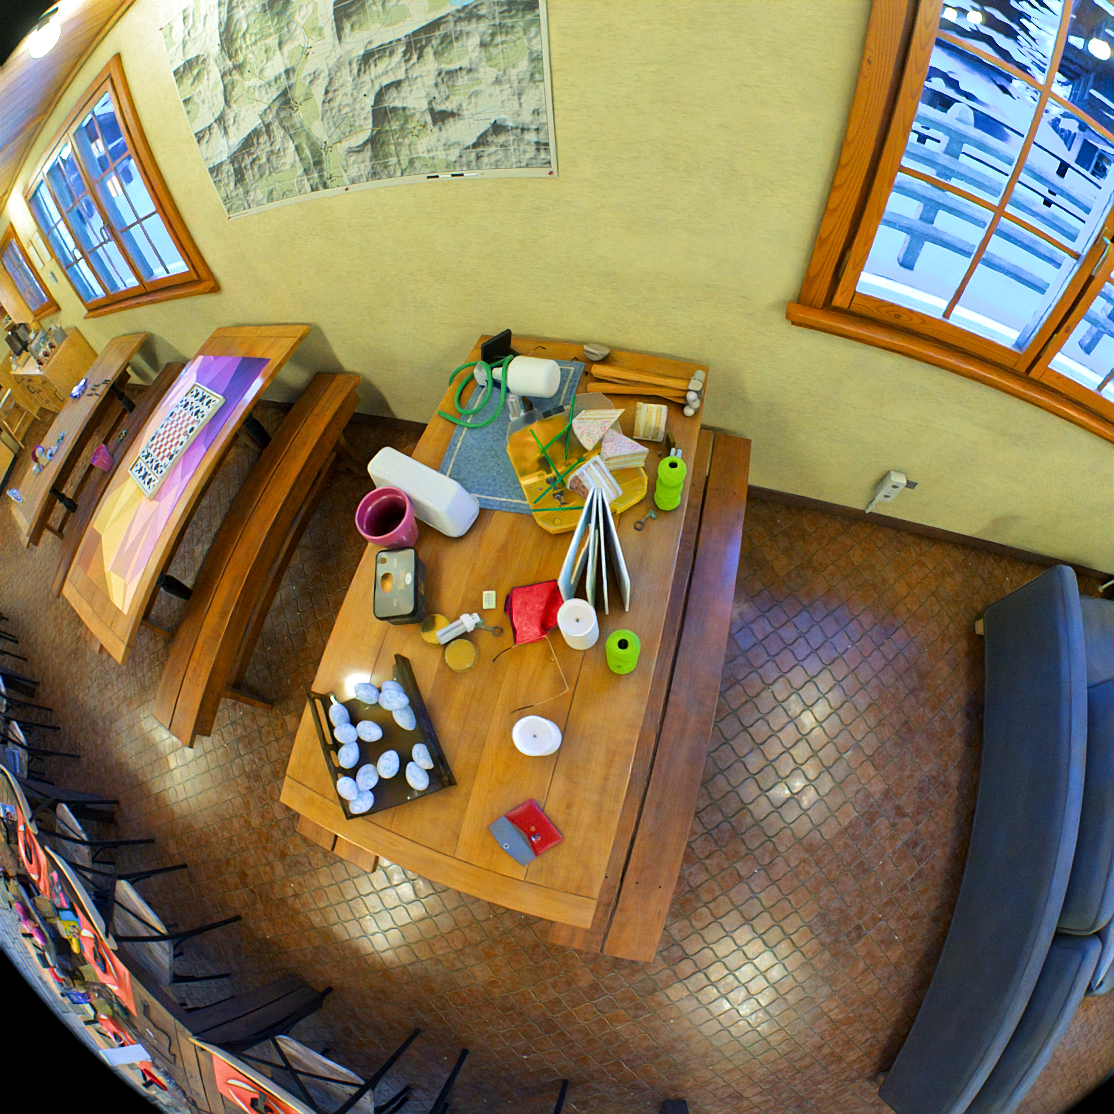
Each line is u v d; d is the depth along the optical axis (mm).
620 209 1036
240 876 1109
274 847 1217
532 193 1035
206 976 660
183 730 1040
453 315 1483
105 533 1088
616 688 929
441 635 951
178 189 974
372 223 1169
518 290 1341
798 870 1259
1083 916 479
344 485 2062
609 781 833
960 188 689
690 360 1443
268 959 914
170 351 2003
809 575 1831
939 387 1217
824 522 1952
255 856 1177
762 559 1871
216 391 1411
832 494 1852
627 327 1386
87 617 918
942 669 1600
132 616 945
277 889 1118
